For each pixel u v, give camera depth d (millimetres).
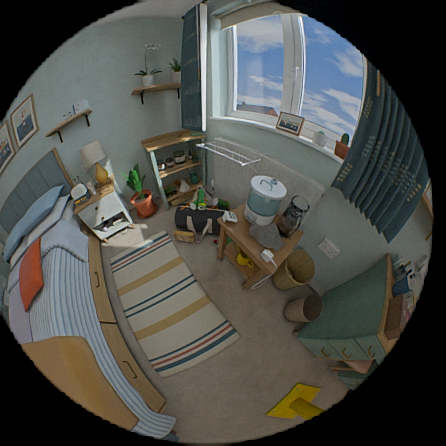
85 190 754
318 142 391
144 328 635
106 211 924
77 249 584
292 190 607
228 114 955
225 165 1007
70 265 467
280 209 738
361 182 209
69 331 174
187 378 380
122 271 941
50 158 447
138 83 614
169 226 1298
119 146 955
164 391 262
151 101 828
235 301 802
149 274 945
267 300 778
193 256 1070
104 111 624
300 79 306
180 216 1111
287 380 251
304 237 740
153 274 947
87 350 167
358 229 355
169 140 1041
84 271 586
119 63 337
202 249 1115
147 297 810
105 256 1032
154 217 1390
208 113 931
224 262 1025
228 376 389
